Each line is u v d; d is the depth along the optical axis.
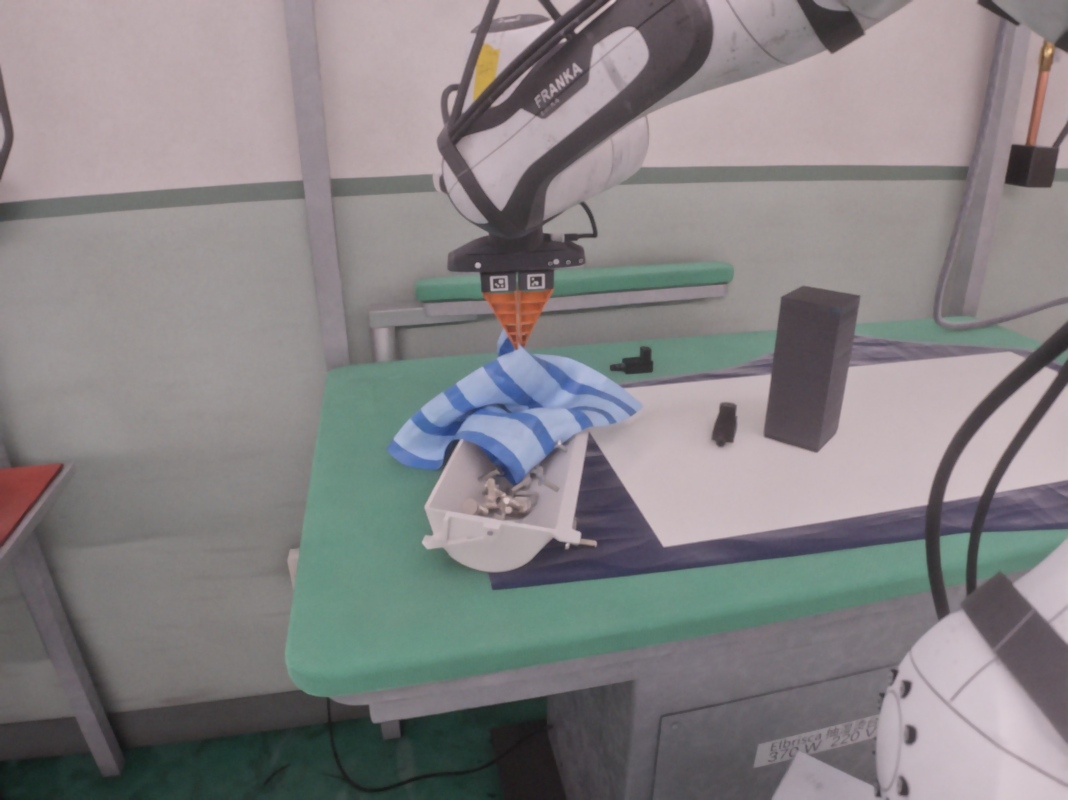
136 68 1.005
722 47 0.371
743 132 1.247
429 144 1.144
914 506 0.753
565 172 0.511
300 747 1.511
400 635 0.586
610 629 0.593
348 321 1.231
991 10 0.276
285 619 1.447
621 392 0.925
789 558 0.676
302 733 1.547
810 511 0.749
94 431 1.207
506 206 0.503
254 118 1.070
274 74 1.052
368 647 0.572
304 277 1.185
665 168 1.244
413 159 1.148
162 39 0.997
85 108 1.009
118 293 1.127
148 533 1.305
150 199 1.082
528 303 0.785
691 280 1.237
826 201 1.335
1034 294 1.537
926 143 1.331
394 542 0.710
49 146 1.018
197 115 1.050
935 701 0.206
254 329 1.200
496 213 0.507
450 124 0.492
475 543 0.650
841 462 0.847
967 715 0.194
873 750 0.245
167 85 1.024
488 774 1.453
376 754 1.498
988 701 0.192
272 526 1.356
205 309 1.169
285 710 1.536
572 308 1.201
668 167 1.244
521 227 0.521
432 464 0.855
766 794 0.986
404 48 1.078
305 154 1.036
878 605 0.679
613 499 0.779
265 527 1.354
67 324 1.126
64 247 1.079
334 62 1.064
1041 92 1.255
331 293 1.127
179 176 1.079
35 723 1.413
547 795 1.373
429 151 1.148
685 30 0.364
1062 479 0.796
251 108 1.064
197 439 1.255
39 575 1.211
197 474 1.281
